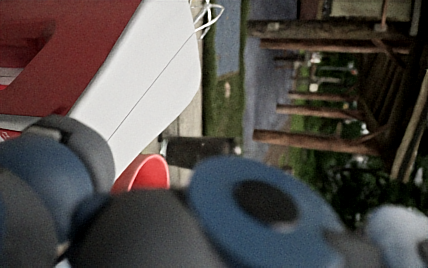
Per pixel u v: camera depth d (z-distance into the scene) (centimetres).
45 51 16.0
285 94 921.9
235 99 246.6
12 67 20.8
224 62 213.2
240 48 248.2
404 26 319.0
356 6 318.3
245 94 264.4
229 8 211.4
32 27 18.4
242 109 259.6
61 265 36.4
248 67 434.5
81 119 12.7
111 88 14.4
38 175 5.0
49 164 5.3
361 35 336.3
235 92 248.3
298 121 1619.6
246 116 454.4
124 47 14.9
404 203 2339.4
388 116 593.0
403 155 406.0
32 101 13.7
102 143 6.7
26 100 13.9
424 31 312.5
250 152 509.4
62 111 12.7
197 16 29.6
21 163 5.0
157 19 17.5
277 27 360.4
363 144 456.0
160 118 19.2
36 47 18.7
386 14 314.1
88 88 13.2
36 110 13.2
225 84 218.6
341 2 321.5
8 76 21.7
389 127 418.0
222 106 216.0
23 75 15.3
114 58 14.4
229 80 226.7
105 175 6.5
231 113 242.7
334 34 345.2
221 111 217.4
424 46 314.1
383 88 659.3
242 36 246.6
